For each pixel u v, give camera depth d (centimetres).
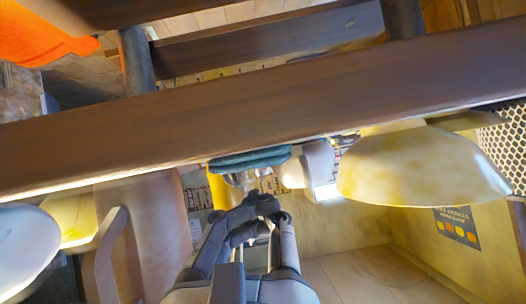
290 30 45.2
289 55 176.9
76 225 26.2
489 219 116.5
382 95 9.2
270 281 9.0
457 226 137.0
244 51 50.4
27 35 44.4
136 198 22.6
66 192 27.1
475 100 9.2
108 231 18.7
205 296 8.3
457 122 17.8
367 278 168.6
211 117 9.4
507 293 114.8
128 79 34.8
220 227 13.6
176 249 25.0
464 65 9.1
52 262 211.3
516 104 19.1
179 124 9.4
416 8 33.7
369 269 179.1
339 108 9.2
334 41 54.7
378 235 213.2
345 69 9.2
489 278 123.0
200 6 33.0
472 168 11.1
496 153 21.1
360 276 172.6
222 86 9.4
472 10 107.1
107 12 30.5
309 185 25.4
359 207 214.5
